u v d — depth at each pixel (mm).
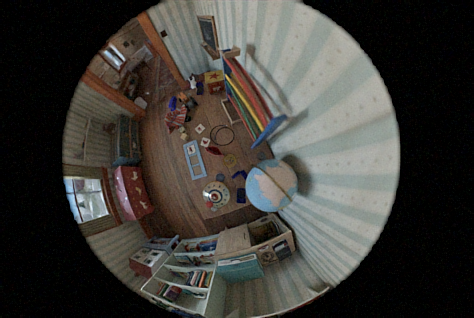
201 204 647
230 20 196
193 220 1329
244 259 571
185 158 689
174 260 771
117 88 925
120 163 1088
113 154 956
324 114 185
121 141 1015
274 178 345
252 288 348
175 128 720
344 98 102
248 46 288
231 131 698
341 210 173
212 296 209
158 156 1469
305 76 176
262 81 388
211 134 701
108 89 515
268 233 1090
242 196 631
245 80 323
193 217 1335
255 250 650
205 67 1304
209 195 538
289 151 457
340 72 73
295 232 659
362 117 74
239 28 219
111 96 641
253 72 406
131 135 1287
